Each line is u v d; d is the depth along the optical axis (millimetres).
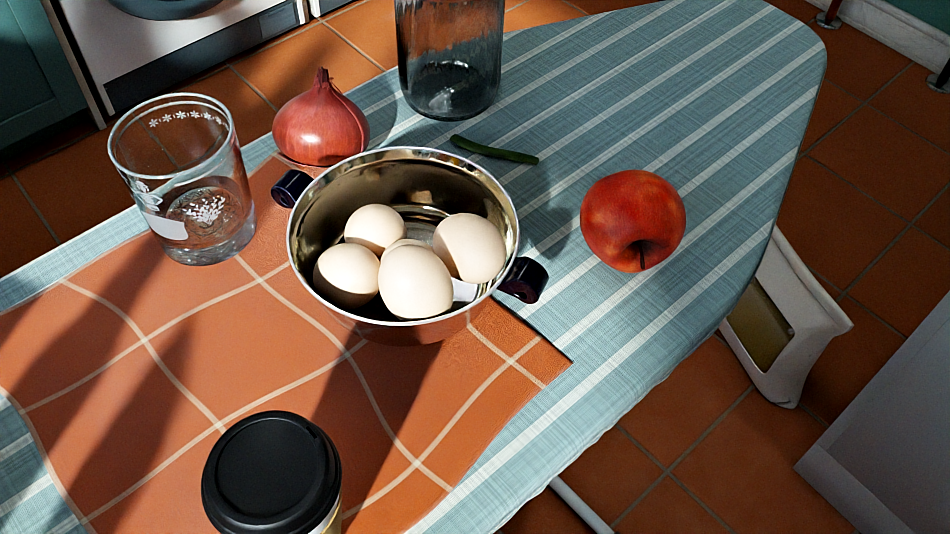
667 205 512
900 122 2000
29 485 454
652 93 685
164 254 561
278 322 529
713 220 596
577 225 589
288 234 490
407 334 474
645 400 1488
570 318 538
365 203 560
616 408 499
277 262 560
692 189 616
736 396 1497
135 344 514
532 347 521
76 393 491
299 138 567
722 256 575
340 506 385
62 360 506
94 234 572
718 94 687
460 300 535
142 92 1928
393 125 651
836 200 1821
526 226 587
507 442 481
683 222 524
